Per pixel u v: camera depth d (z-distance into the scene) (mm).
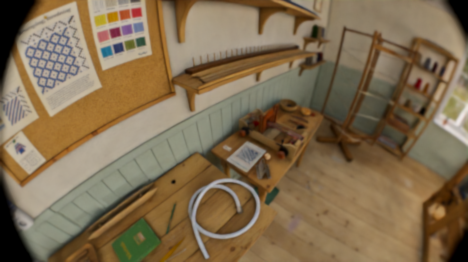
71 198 378
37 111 216
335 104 2473
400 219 1040
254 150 962
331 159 1821
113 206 578
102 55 337
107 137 472
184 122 756
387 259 771
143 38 419
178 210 626
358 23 1543
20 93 152
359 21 1517
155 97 569
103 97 399
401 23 1101
